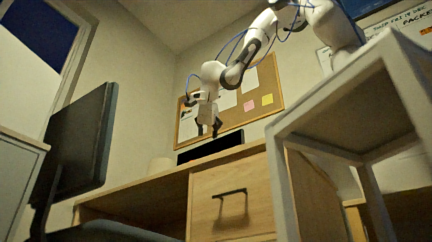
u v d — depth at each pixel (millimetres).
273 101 1876
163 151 2274
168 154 2264
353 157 957
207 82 1302
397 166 1005
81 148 990
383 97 730
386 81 680
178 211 1612
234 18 2579
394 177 998
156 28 2665
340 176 1417
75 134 1057
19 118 1036
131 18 2509
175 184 1288
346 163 962
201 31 2695
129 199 1448
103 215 1607
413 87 491
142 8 2492
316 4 1052
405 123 827
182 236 1683
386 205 996
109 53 2138
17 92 1049
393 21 1636
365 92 714
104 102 1036
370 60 588
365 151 966
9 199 855
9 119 1000
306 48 1941
